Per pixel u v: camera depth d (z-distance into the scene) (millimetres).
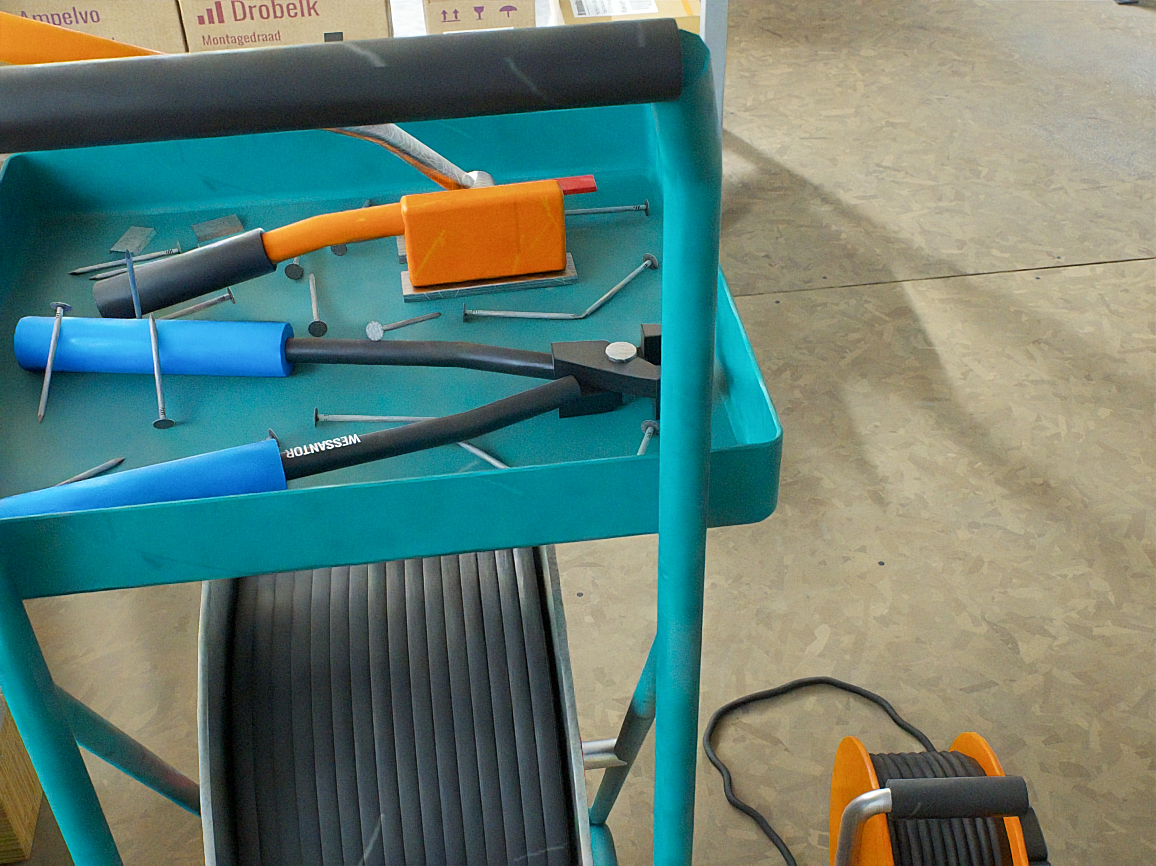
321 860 829
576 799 802
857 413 1986
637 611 1702
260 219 887
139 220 890
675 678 686
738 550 1779
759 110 2706
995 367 2061
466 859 838
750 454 636
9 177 856
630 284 821
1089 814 1465
